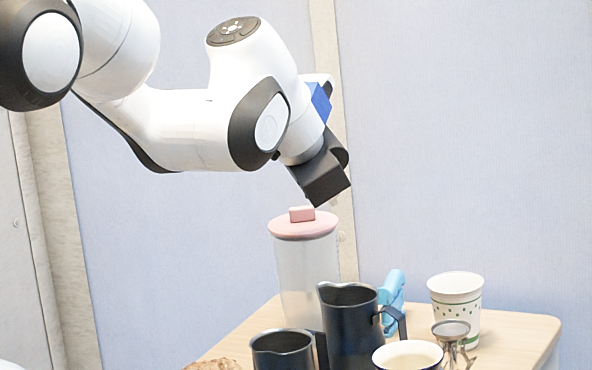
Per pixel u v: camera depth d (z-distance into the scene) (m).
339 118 1.867
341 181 1.541
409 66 1.793
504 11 1.705
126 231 2.117
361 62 1.824
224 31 1.446
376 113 1.840
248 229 2.006
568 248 1.774
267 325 1.844
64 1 1.150
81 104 2.073
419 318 1.811
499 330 1.743
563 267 1.787
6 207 2.102
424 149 1.825
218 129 1.399
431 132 1.811
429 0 1.748
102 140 2.078
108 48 1.202
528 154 1.756
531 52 1.707
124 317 2.180
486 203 1.809
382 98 1.828
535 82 1.718
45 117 2.110
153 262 2.113
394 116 1.829
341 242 1.934
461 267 1.859
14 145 2.109
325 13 1.822
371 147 1.861
